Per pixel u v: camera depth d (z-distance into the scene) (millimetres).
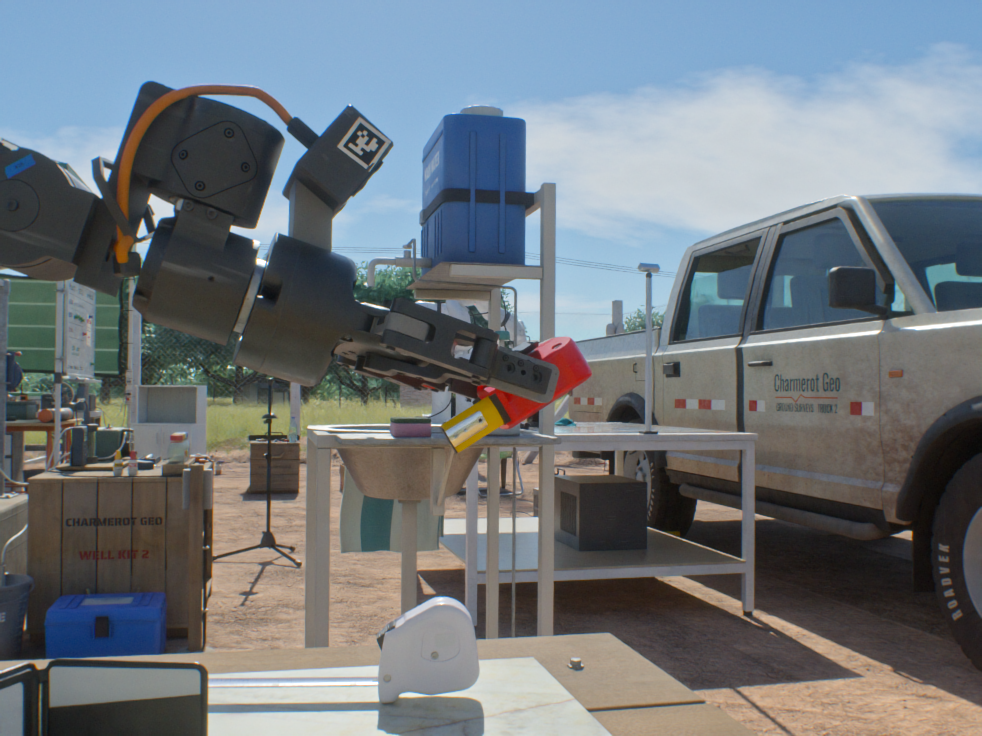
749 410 4441
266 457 5200
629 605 4141
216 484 9389
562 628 3725
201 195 478
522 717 627
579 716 630
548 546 1803
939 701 2834
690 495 5040
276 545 5266
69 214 463
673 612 4006
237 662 754
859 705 2799
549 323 1814
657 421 5505
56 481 3403
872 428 3529
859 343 3607
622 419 6212
